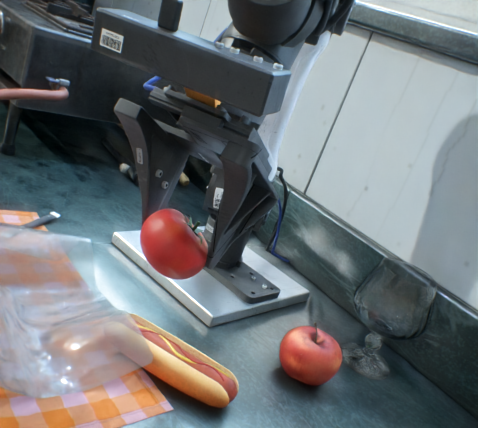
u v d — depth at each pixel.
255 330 0.675
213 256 0.420
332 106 0.881
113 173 1.016
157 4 1.297
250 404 0.541
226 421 0.506
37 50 0.845
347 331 0.762
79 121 1.257
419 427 0.608
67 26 0.880
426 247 0.747
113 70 0.941
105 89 0.948
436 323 0.711
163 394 0.509
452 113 0.727
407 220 0.771
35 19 0.887
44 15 0.942
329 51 0.891
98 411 0.460
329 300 0.836
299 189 0.928
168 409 0.492
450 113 0.729
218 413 0.512
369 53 0.831
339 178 0.864
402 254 0.774
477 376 0.668
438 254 0.733
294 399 0.574
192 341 0.605
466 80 0.714
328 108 0.887
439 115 0.741
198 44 0.310
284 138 0.960
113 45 0.332
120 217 0.844
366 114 0.831
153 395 0.502
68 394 0.465
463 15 0.883
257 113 0.305
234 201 0.384
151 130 0.393
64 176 0.917
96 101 0.949
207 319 0.643
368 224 0.820
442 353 0.703
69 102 0.919
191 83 0.317
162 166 0.427
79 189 0.888
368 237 0.821
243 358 0.610
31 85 0.866
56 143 1.058
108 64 0.930
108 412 0.463
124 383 0.503
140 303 0.639
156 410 0.485
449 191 0.726
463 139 0.714
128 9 1.400
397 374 0.700
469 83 0.711
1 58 0.915
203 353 0.592
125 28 0.326
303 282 0.864
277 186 0.941
